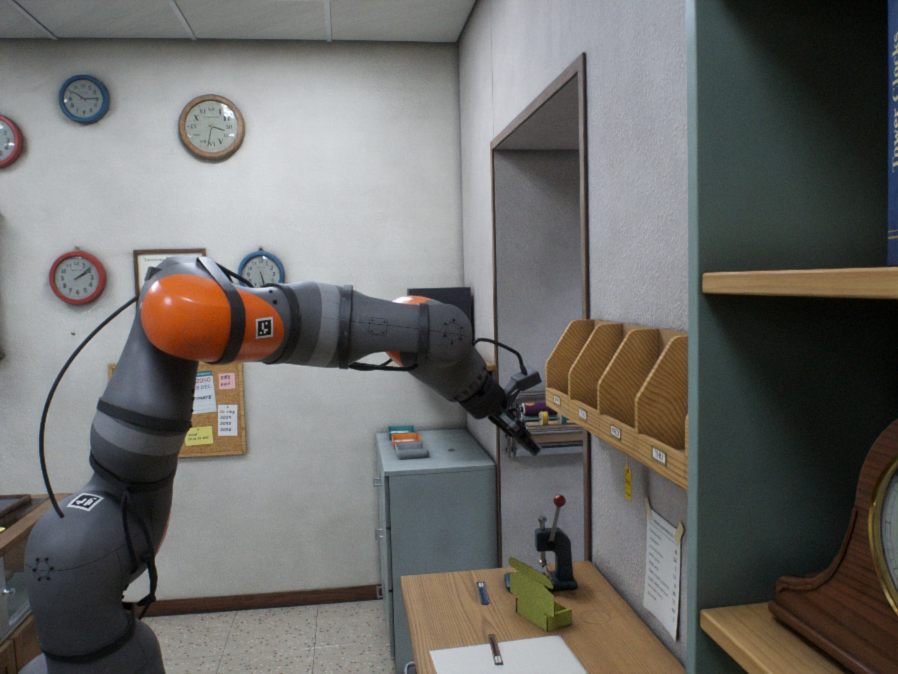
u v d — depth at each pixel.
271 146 3.447
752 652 0.622
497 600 1.584
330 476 3.598
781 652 0.620
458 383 1.245
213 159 3.399
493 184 2.808
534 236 2.844
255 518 3.559
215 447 3.496
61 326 3.367
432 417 3.650
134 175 3.367
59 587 1.036
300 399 3.550
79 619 1.051
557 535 1.640
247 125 3.424
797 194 0.695
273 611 3.559
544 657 1.335
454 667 1.309
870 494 0.549
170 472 1.126
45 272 3.340
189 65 3.367
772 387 0.706
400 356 1.222
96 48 3.303
